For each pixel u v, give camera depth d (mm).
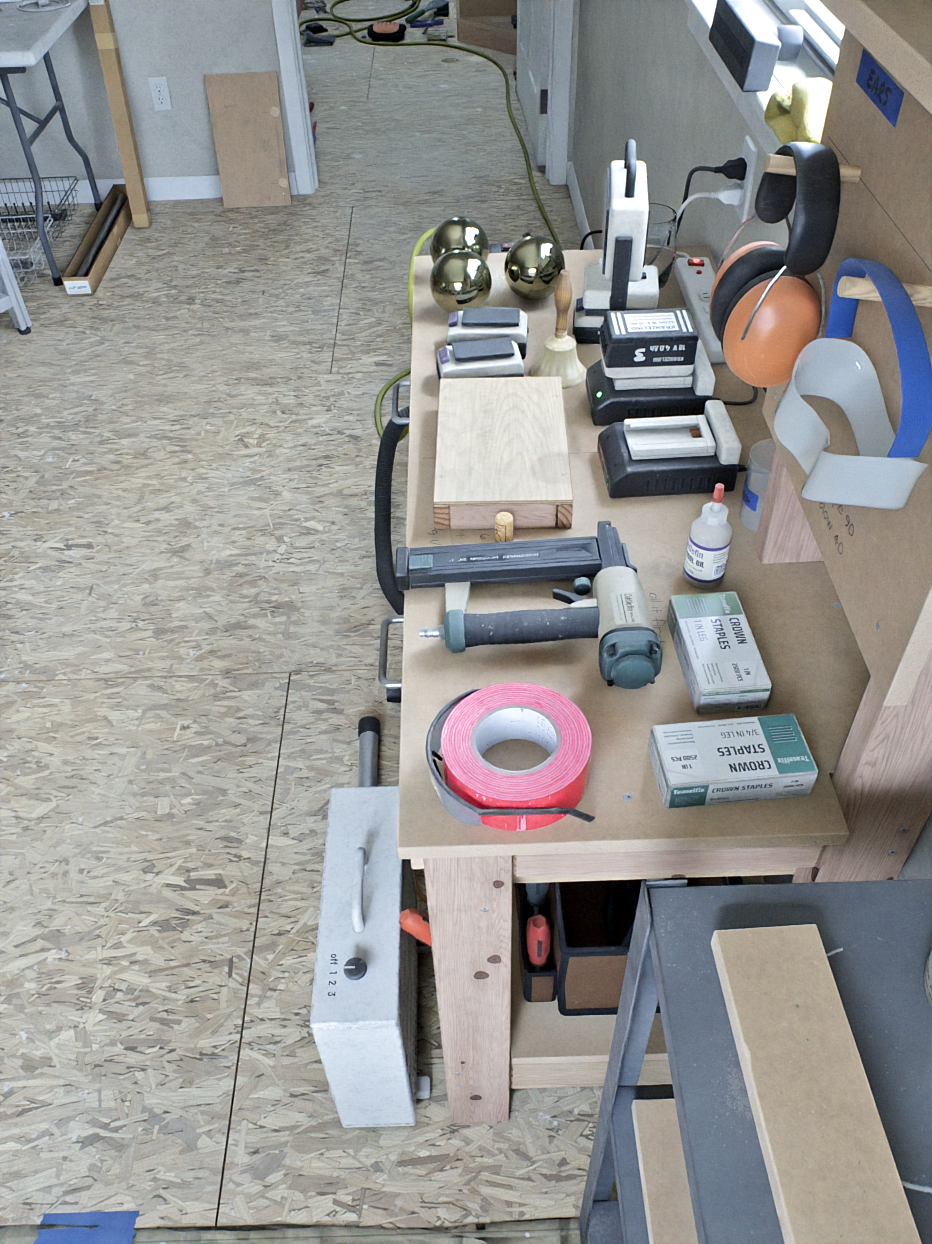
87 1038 1631
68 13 3227
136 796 1964
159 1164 1494
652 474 1255
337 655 2215
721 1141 650
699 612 1085
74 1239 1425
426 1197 1453
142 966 1715
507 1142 1501
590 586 1132
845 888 774
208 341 3196
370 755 1969
